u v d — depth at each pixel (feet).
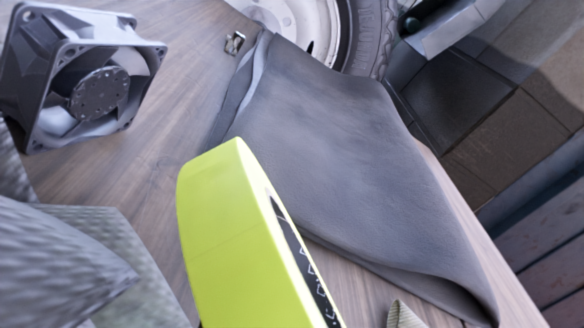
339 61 2.941
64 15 0.444
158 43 0.544
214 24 1.477
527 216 2.709
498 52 2.600
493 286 1.214
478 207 2.804
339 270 0.730
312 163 0.902
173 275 0.485
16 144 0.485
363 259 0.794
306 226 0.715
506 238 2.846
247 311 0.204
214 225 0.239
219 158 0.302
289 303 0.203
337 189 0.888
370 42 2.808
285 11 2.884
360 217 0.855
